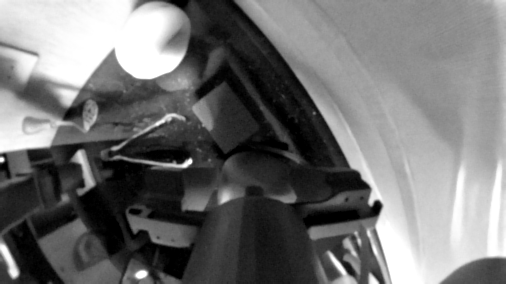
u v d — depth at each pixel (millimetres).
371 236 179
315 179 114
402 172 72
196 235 85
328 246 100
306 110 167
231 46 228
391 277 179
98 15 144
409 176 68
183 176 100
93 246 178
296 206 88
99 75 233
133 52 147
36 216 474
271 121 237
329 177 99
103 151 229
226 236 51
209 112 214
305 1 62
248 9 137
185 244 95
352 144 133
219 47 228
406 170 68
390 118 65
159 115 239
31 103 133
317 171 111
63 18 94
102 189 253
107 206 256
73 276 470
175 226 84
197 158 244
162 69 192
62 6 78
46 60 116
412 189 69
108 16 161
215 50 229
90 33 159
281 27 119
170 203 94
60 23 95
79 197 258
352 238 254
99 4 128
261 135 239
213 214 71
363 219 85
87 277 564
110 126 241
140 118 239
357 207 90
